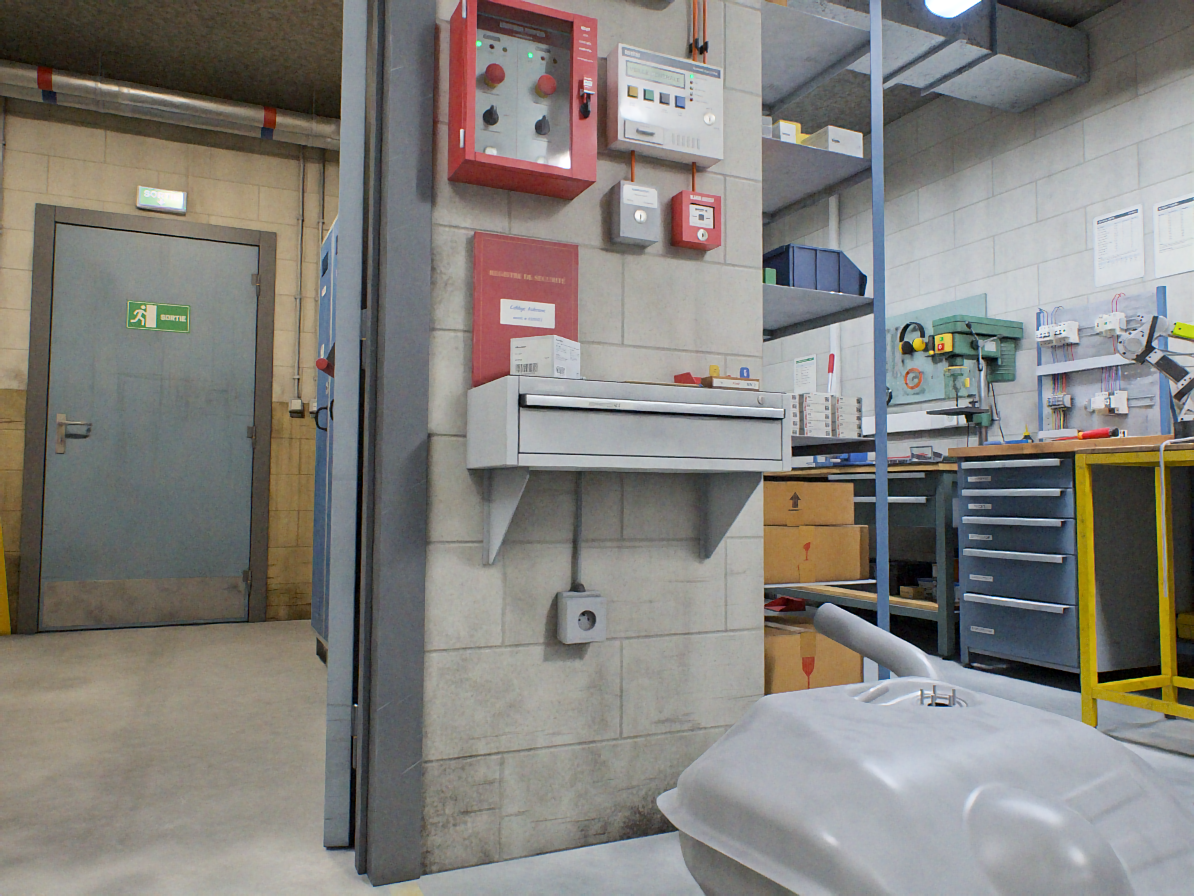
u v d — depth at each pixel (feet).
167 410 15.339
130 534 15.005
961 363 13.448
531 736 5.619
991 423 14.440
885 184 16.871
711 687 6.190
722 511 6.028
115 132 15.221
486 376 5.523
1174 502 11.237
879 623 7.266
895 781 3.686
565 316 5.770
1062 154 13.430
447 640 5.424
